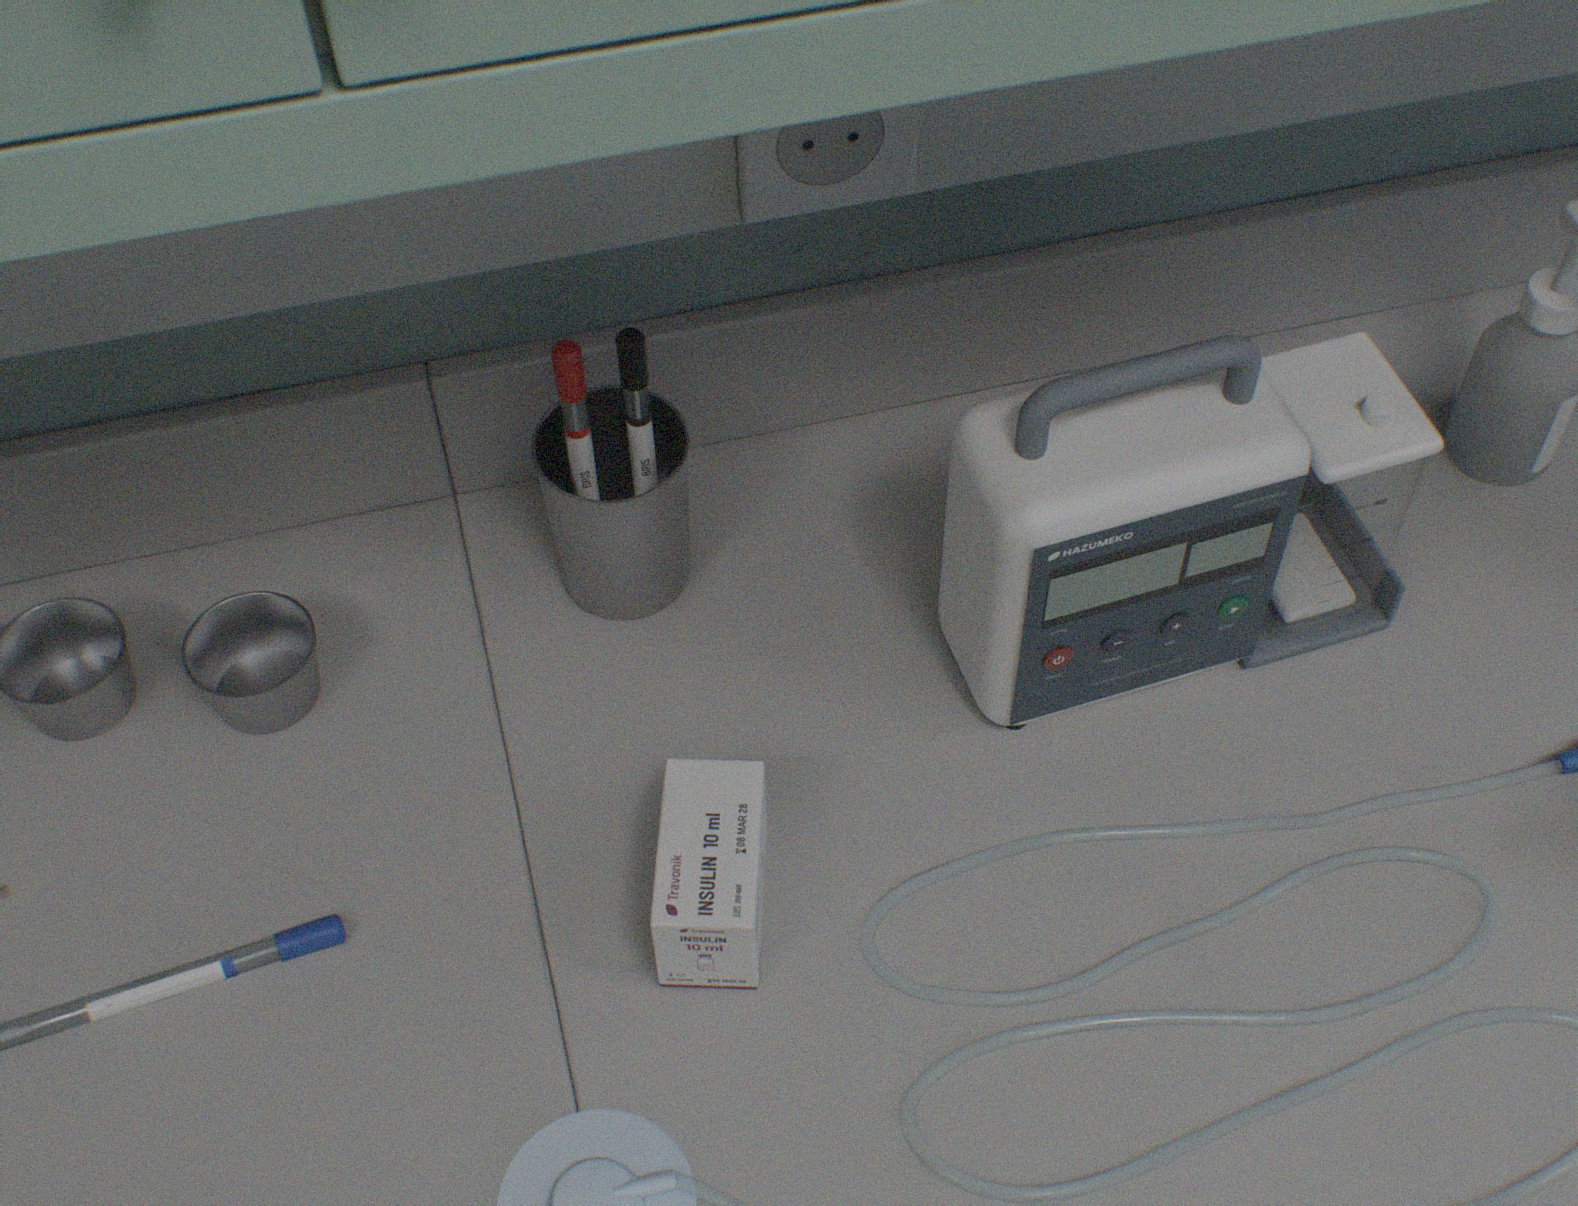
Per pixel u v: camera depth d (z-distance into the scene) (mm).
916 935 894
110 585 1022
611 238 904
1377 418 883
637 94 498
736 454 1074
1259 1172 825
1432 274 1122
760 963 886
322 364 982
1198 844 922
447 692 979
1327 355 914
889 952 889
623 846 924
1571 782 941
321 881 914
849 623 1003
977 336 1064
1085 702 946
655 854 921
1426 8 544
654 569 976
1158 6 519
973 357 1076
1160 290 1073
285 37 457
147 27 446
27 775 951
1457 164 1081
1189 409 862
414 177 501
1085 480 837
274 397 979
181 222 493
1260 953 887
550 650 994
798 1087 850
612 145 509
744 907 836
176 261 851
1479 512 1045
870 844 924
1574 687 975
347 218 857
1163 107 929
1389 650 990
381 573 1025
